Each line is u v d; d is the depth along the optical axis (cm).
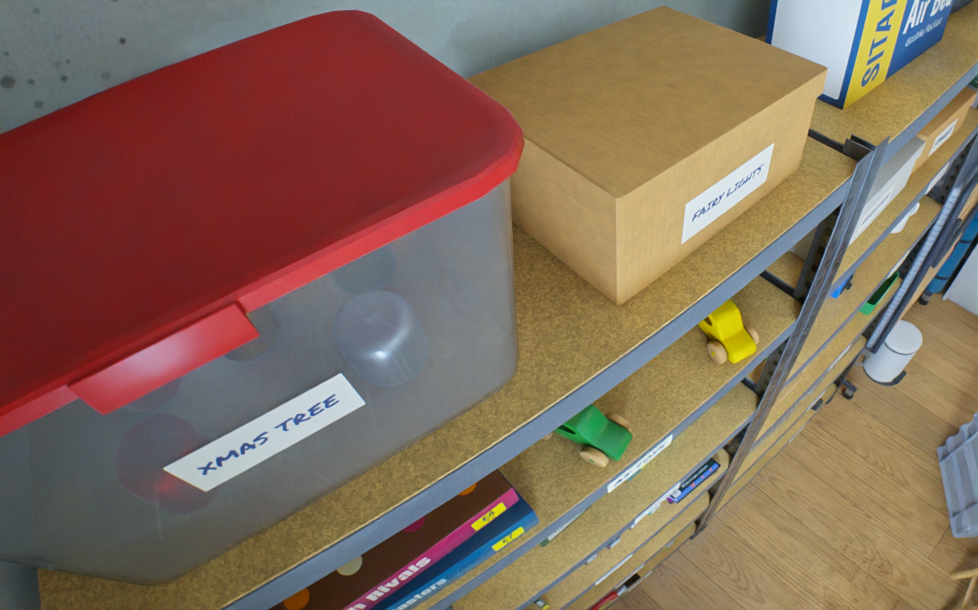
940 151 106.1
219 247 19.3
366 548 29.2
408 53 32.7
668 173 37.8
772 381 85.9
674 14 59.4
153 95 29.5
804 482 181.6
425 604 42.9
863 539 161.1
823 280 72.8
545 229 46.4
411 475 31.1
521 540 49.3
